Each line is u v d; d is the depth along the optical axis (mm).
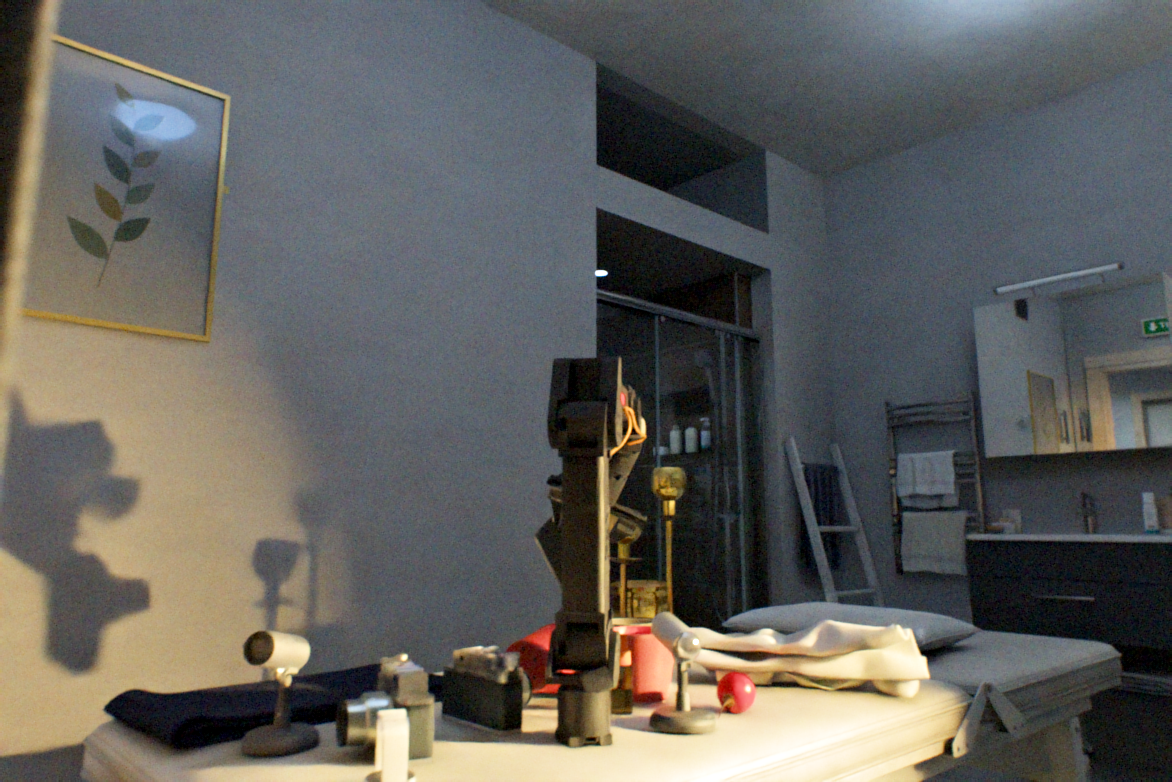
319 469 2320
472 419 2697
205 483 2107
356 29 2593
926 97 3613
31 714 1804
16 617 1807
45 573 1852
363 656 2333
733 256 3806
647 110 3730
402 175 2638
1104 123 3453
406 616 2441
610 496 1290
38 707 1813
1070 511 3363
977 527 3627
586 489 981
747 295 4073
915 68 3387
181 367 2106
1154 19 3084
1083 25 3110
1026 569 3053
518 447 2810
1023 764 1875
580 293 3107
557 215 3079
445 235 2721
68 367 1936
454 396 2661
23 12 160
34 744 1801
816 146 4076
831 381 4244
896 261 4072
